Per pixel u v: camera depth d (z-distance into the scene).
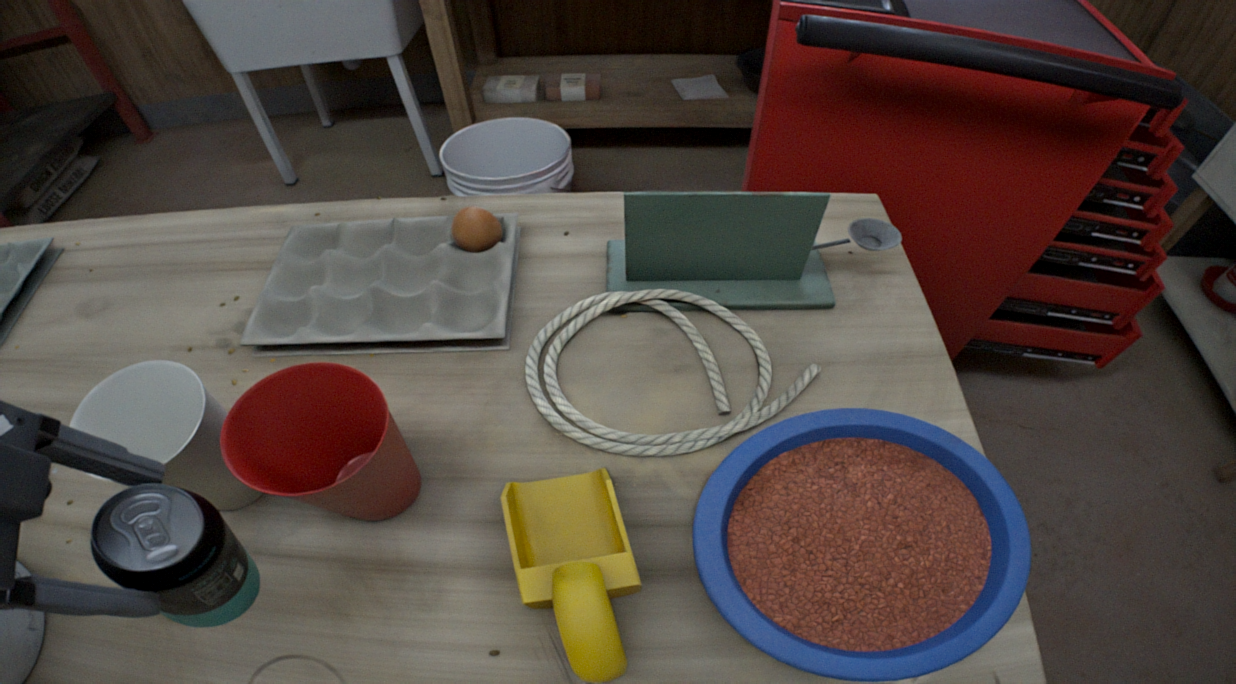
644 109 1.824
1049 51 0.595
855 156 0.801
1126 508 1.163
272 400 0.340
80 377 0.462
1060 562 1.093
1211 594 1.003
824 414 0.364
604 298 0.498
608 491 0.357
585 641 0.266
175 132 2.239
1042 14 0.700
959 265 0.946
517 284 0.533
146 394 0.352
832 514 0.325
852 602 0.294
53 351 0.481
